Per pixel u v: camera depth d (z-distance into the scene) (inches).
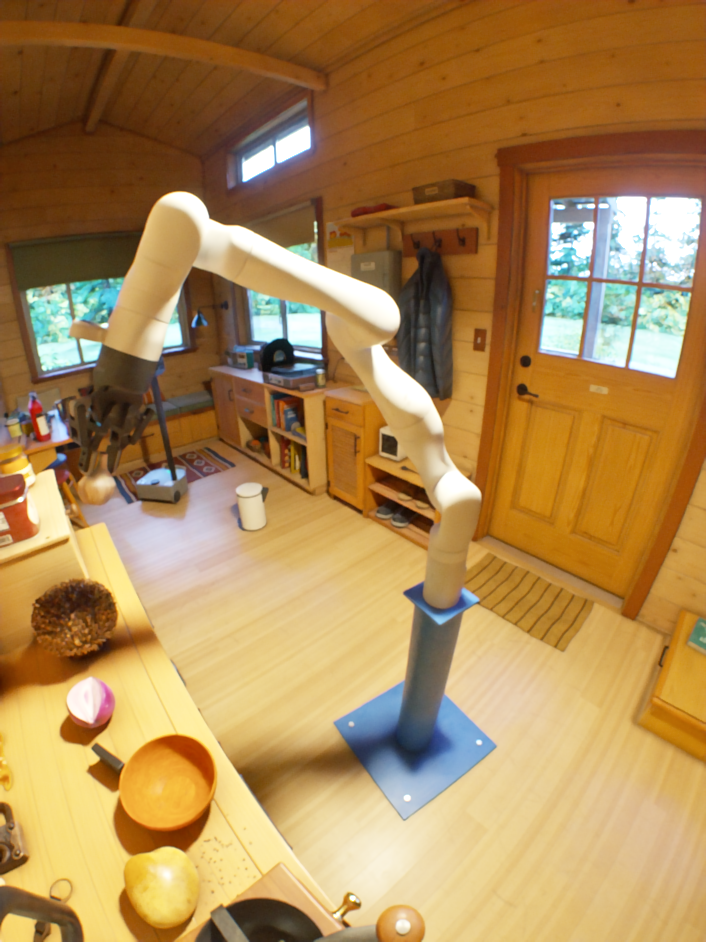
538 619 67.42
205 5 55.38
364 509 101.95
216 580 81.85
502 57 48.56
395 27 58.52
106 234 121.55
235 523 102.43
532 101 49.09
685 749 40.00
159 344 17.66
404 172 73.47
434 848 35.78
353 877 33.37
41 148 96.70
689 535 53.61
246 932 8.01
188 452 148.17
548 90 46.36
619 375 59.66
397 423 26.96
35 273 111.61
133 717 19.28
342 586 79.67
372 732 50.26
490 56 49.86
